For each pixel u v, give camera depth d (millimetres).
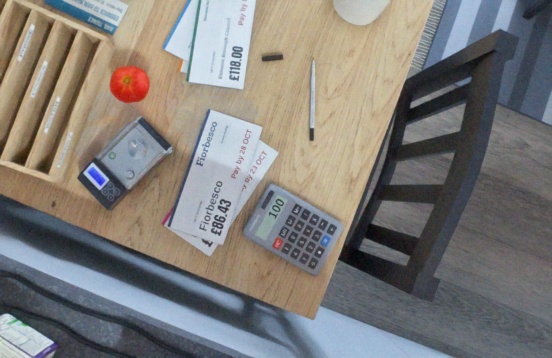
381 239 968
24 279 700
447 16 1693
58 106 835
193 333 747
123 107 890
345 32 915
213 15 901
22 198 873
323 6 917
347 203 894
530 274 1650
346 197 894
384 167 1093
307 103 903
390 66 914
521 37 1698
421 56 1682
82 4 898
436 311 1630
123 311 713
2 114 802
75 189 877
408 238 855
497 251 1651
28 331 681
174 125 892
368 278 1629
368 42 915
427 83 977
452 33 1689
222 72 895
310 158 897
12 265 709
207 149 887
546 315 1643
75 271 824
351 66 911
